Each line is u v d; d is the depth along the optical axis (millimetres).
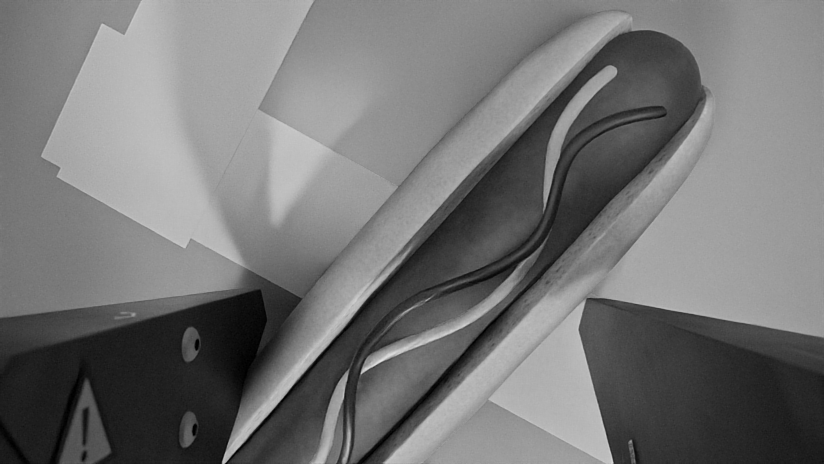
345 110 152
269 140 154
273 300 159
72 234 158
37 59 153
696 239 153
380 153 153
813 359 67
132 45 152
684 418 90
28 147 156
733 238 153
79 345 70
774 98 148
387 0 149
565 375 159
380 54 150
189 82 152
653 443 101
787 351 73
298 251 157
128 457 82
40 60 153
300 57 151
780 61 147
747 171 151
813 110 149
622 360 118
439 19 149
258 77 152
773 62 147
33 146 156
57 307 161
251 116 153
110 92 153
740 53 147
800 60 147
